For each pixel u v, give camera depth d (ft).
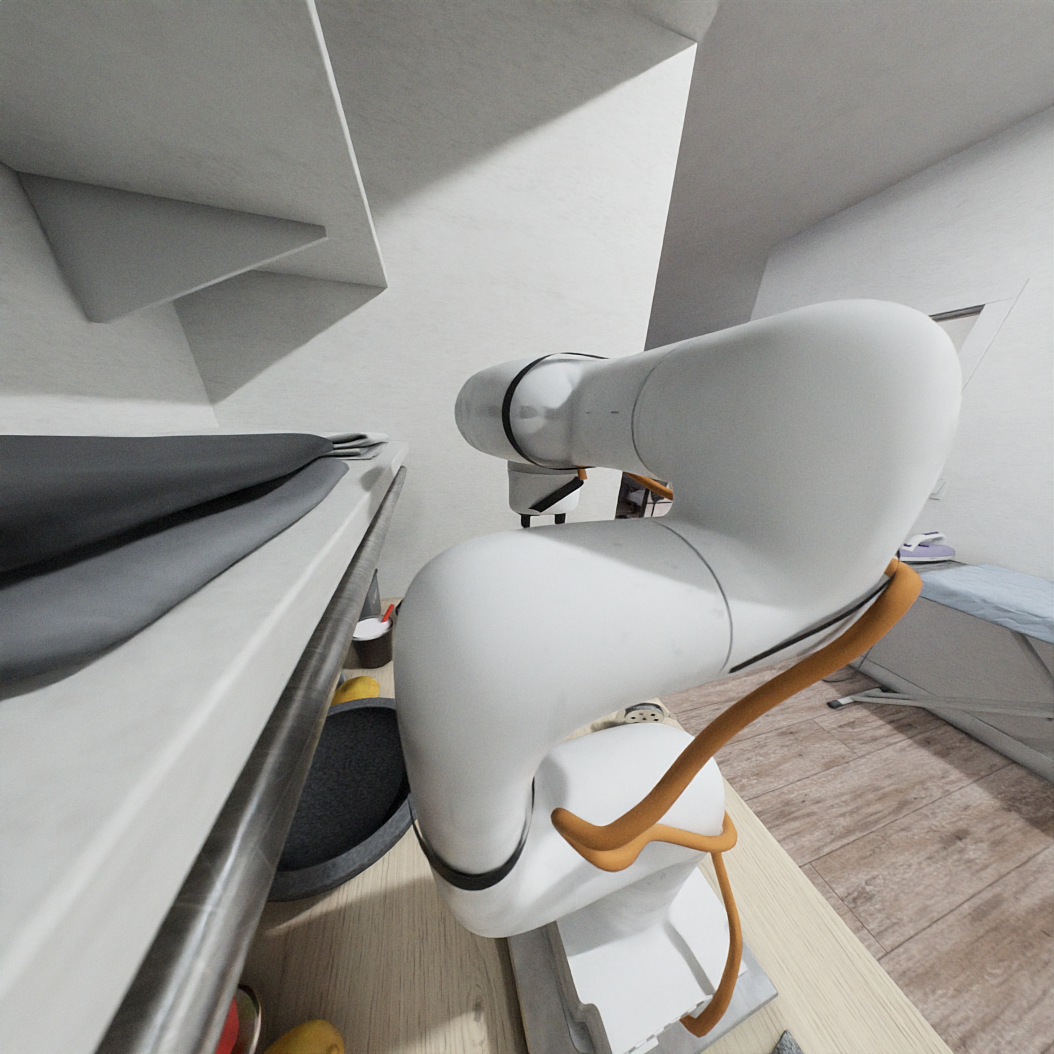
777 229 5.723
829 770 3.868
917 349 0.259
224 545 0.285
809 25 2.834
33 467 0.384
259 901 0.240
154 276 1.174
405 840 1.151
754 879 1.082
